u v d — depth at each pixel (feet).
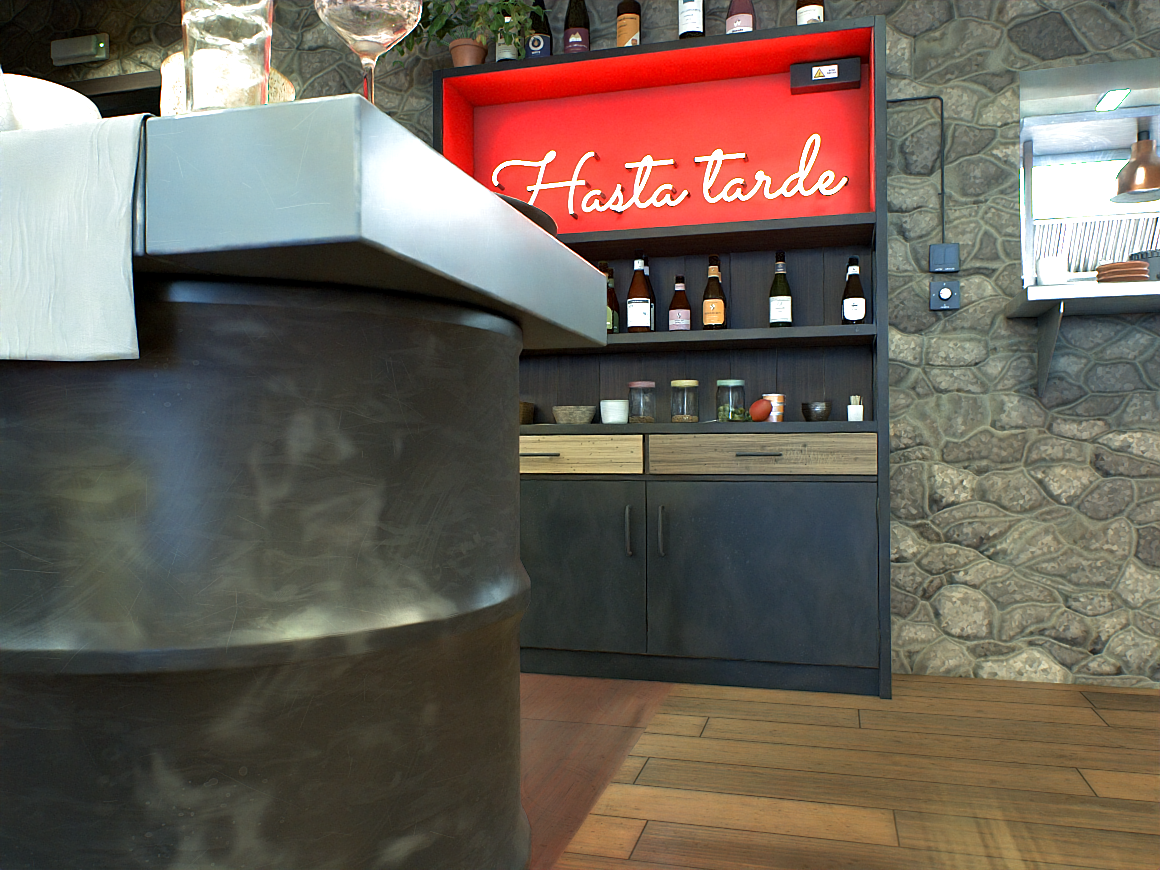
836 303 9.071
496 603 2.657
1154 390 8.353
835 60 8.773
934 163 8.881
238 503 2.167
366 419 2.325
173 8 11.263
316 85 10.715
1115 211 16.289
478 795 2.625
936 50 8.887
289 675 2.191
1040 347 8.499
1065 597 8.531
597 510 8.729
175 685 2.106
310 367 2.243
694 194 9.338
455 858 2.527
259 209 1.856
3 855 2.119
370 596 2.326
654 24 9.640
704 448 8.462
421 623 2.389
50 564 2.110
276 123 1.848
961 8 8.831
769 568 8.292
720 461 8.421
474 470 2.623
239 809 2.158
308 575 2.234
